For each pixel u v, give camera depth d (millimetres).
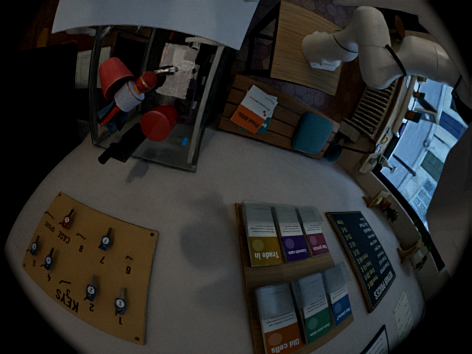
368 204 833
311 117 948
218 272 284
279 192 650
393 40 592
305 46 442
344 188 970
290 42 453
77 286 82
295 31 422
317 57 427
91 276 126
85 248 165
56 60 130
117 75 250
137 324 98
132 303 134
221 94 1269
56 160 260
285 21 397
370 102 1072
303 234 451
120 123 402
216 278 268
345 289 239
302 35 430
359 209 765
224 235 385
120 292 132
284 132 1034
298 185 761
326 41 325
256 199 562
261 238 380
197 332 136
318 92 1303
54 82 164
